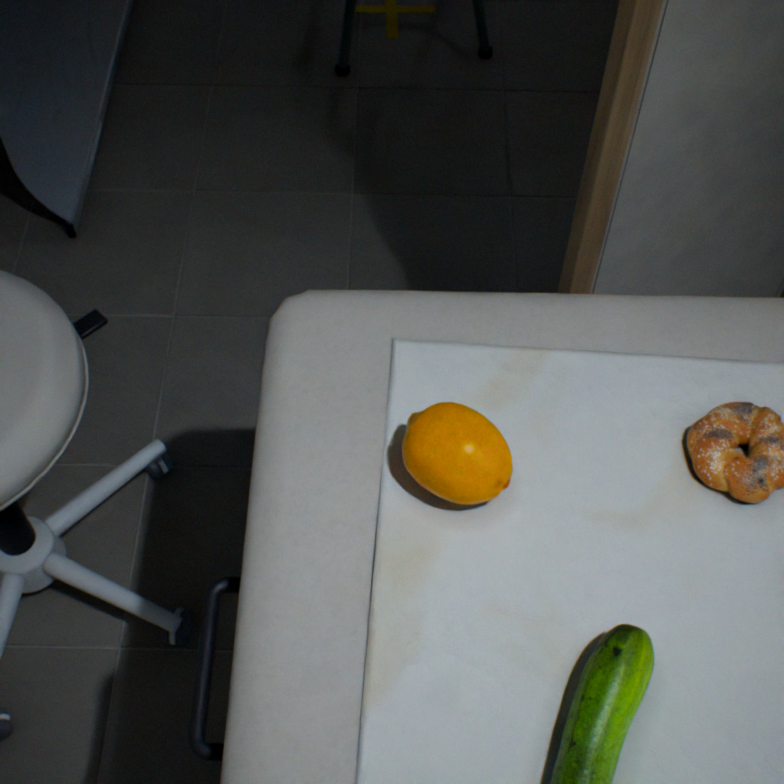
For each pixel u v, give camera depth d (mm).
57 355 1163
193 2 2343
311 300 985
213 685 1490
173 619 1456
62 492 1659
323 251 1940
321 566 836
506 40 2280
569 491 873
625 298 997
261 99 2168
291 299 993
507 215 1995
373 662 791
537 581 828
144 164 2060
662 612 815
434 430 824
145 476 1677
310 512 862
